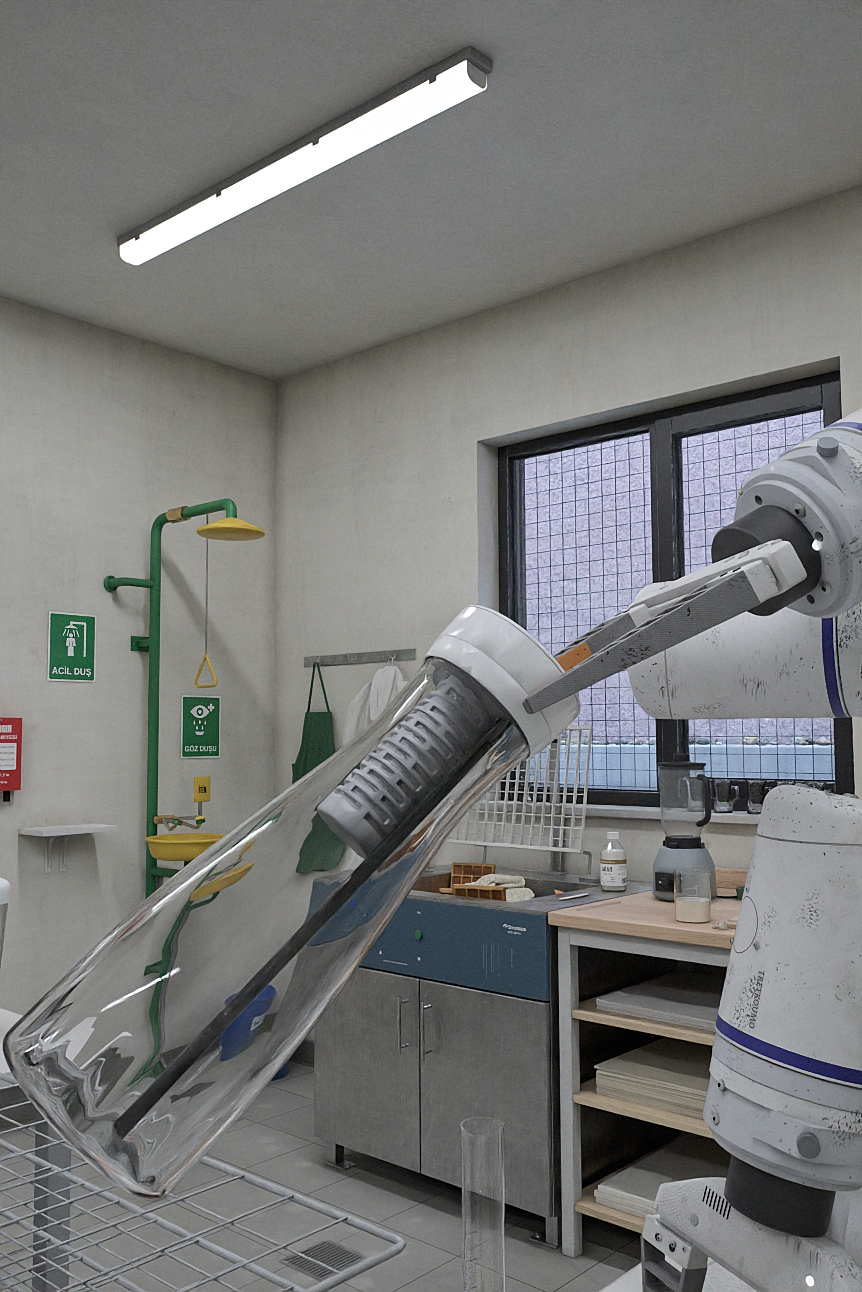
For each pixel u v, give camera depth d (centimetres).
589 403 388.1
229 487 480.8
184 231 338.8
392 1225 311.4
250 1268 110.2
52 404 419.8
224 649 474.0
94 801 423.7
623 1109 284.1
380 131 283.4
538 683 52.6
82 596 424.8
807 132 298.8
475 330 425.4
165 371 459.2
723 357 354.4
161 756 447.4
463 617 54.9
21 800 401.8
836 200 332.1
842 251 330.1
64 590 419.2
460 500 425.9
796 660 71.0
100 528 432.2
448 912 322.3
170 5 245.6
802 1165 55.7
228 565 478.1
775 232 344.7
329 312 423.9
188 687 459.0
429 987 325.6
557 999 301.4
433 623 431.8
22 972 398.4
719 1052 60.1
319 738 466.3
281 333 445.7
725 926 269.5
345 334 447.2
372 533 457.2
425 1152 323.2
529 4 245.9
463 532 424.0
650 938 281.0
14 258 374.7
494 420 416.7
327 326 438.4
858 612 69.3
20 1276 283.0
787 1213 57.4
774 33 256.5
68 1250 132.4
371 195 332.4
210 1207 323.9
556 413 397.5
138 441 447.5
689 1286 63.1
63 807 414.0
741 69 270.3
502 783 420.6
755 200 336.7
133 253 354.9
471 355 426.1
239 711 478.2
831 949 56.4
